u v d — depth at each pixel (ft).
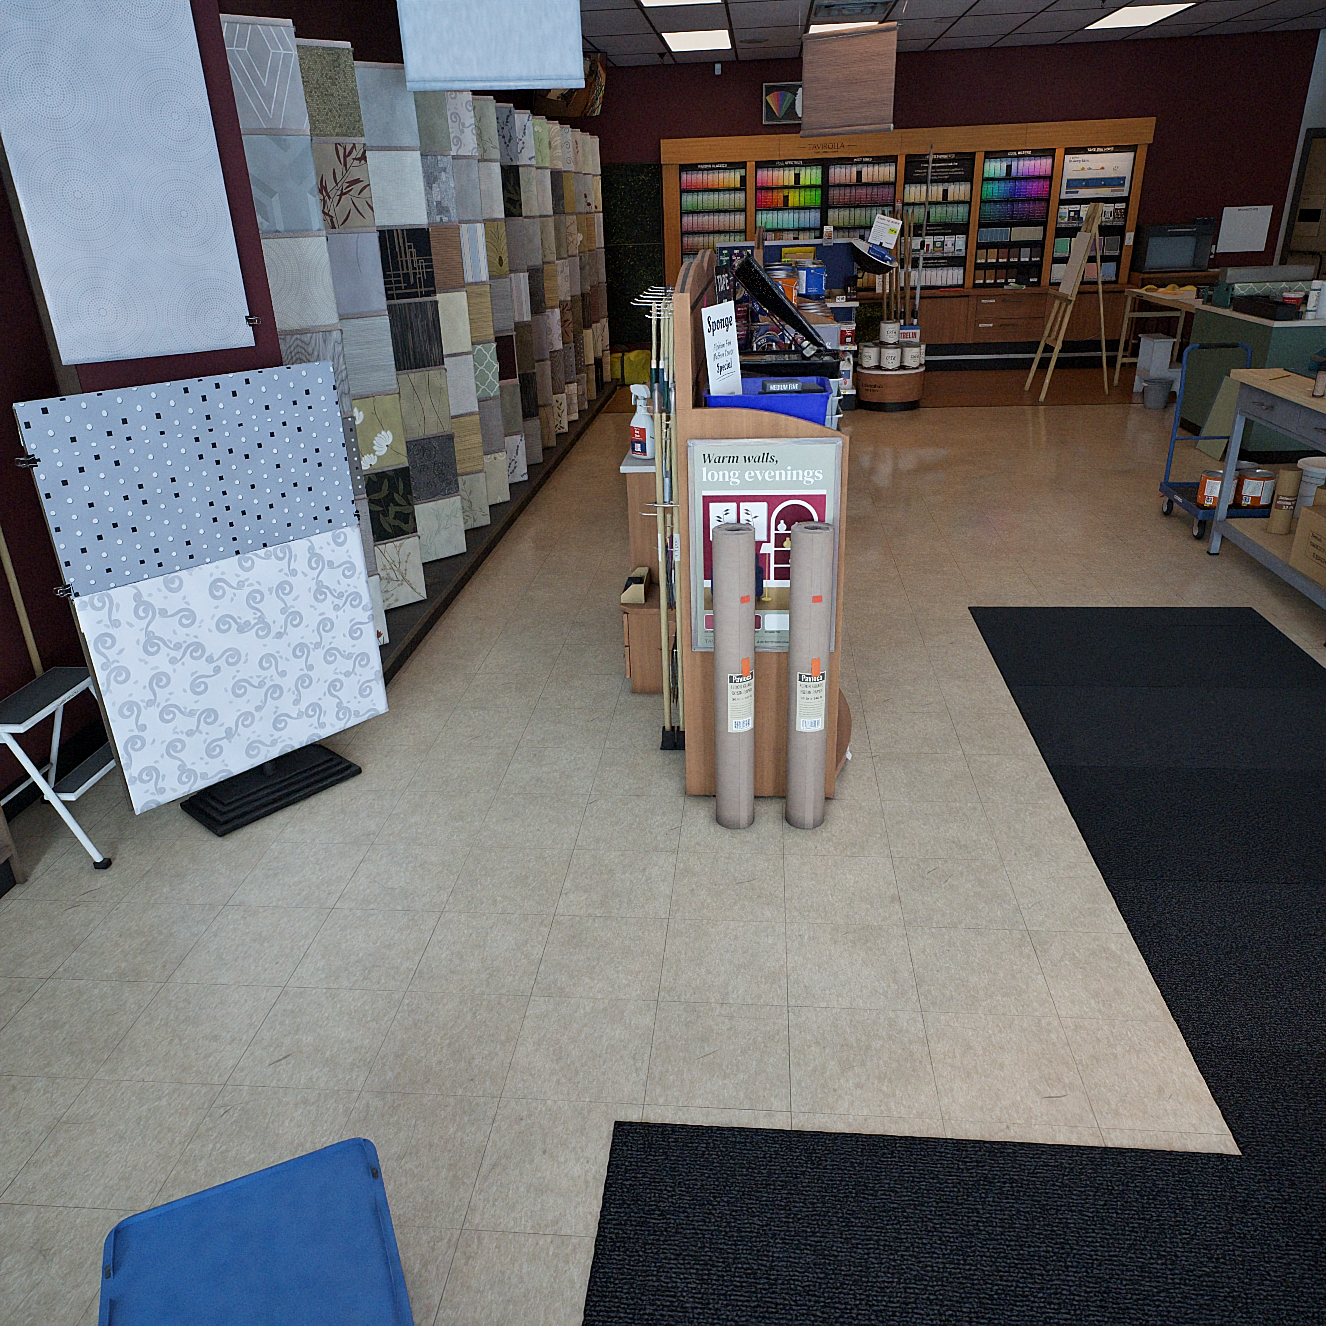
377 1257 4.958
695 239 35.599
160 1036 7.792
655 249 36.293
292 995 8.148
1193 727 11.635
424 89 13.110
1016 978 8.052
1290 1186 6.305
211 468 9.557
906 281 29.728
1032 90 33.367
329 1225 5.123
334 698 11.124
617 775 11.113
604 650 14.251
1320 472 17.171
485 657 14.165
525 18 13.037
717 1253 6.015
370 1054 7.548
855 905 8.942
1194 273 33.586
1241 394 15.959
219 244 9.860
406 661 14.128
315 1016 7.926
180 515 9.459
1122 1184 6.348
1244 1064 7.179
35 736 11.064
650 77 34.191
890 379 28.869
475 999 8.034
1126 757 11.072
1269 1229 6.052
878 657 13.729
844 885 9.206
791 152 33.694
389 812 10.581
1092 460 23.242
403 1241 6.175
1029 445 24.822
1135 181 33.526
